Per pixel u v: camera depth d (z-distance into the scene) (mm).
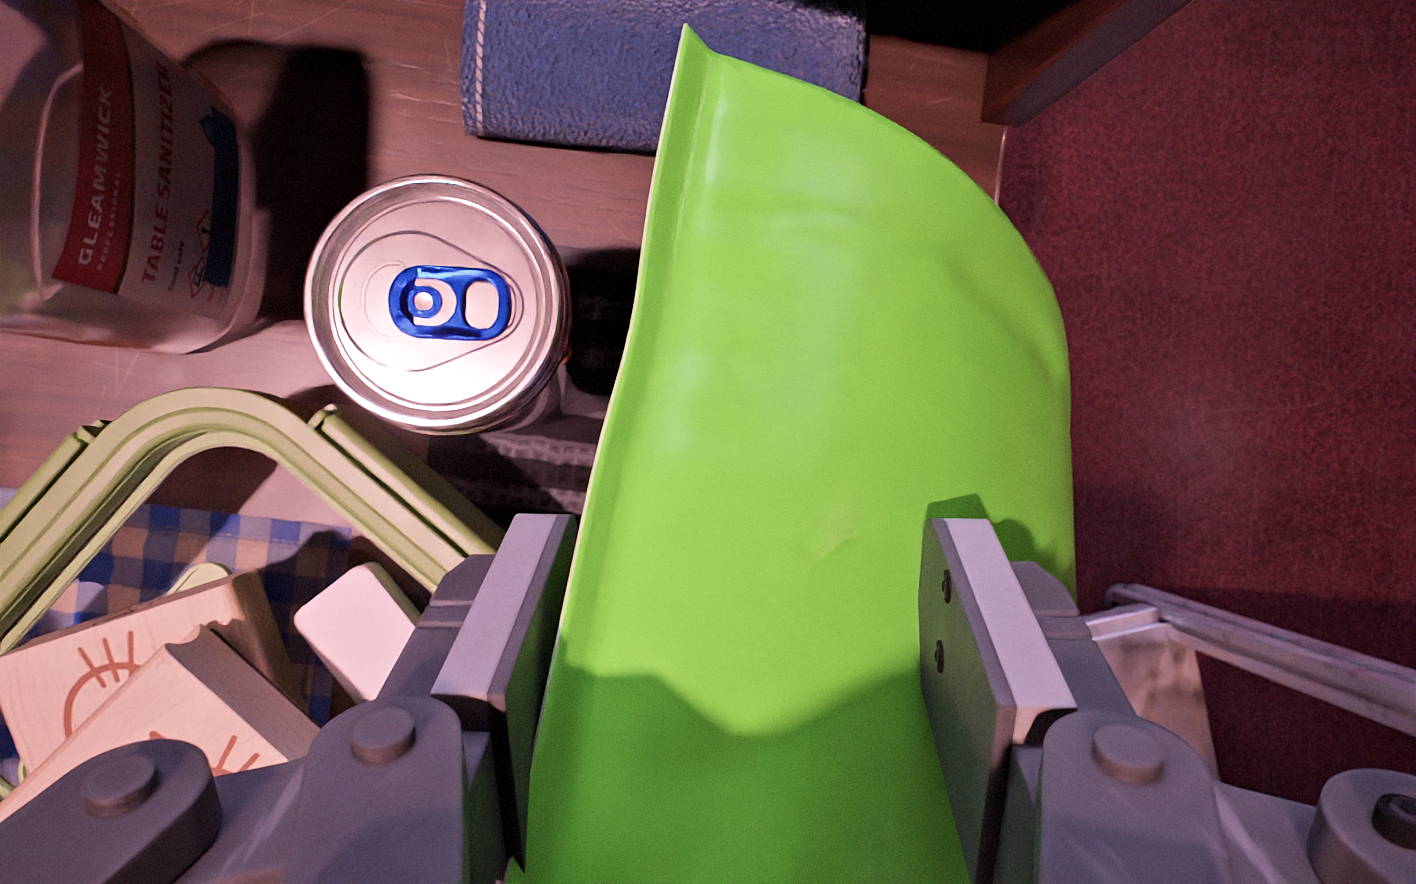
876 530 120
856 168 136
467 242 211
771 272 125
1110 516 1340
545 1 332
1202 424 1348
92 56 245
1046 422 163
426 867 66
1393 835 67
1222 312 1348
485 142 367
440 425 208
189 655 240
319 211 363
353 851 68
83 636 258
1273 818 76
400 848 68
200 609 261
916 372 132
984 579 101
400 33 364
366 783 74
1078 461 1336
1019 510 148
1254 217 1350
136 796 72
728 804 102
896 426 127
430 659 96
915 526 125
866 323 129
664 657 104
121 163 261
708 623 106
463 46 331
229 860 74
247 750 236
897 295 133
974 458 138
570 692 101
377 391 213
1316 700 1365
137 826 70
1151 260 1340
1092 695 90
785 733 106
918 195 141
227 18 359
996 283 154
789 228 128
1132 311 1339
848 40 349
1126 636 1189
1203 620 1111
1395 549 1371
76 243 246
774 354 121
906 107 378
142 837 69
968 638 94
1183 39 1339
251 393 281
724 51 338
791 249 127
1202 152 1343
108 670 259
